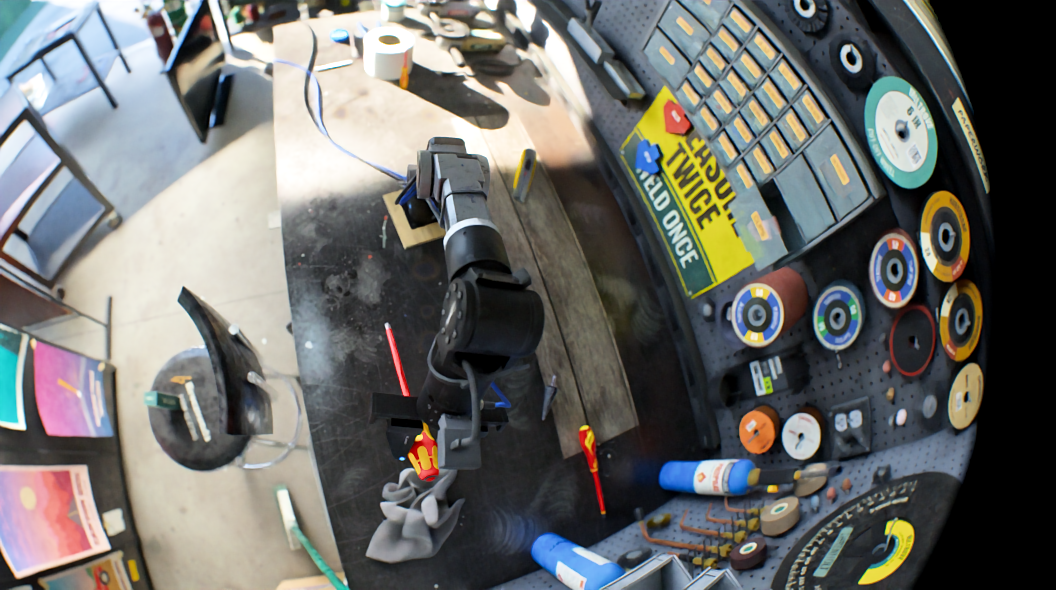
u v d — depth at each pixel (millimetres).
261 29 2419
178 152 2098
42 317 1305
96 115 2258
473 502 658
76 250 1629
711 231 656
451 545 622
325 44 1135
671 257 810
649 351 789
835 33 187
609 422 723
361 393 730
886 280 189
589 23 757
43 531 664
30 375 905
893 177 144
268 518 1394
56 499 819
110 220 1803
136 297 1728
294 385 1632
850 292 283
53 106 1936
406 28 1193
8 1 3354
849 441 259
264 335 1708
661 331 810
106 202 1686
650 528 569
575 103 1019
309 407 713
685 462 622
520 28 1171
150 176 2023
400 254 846
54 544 680
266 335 1708
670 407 737
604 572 391
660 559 289
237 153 2100
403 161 945
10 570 416
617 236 903
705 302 709
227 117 2217
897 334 176
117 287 1740
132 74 2447
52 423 937
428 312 800
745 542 296
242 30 2366
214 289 1775
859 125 216
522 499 661
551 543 573
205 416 871
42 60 1807
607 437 711
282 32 1167
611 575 381
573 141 1020
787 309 384
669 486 630
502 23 1259
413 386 741
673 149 716
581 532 631
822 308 341
